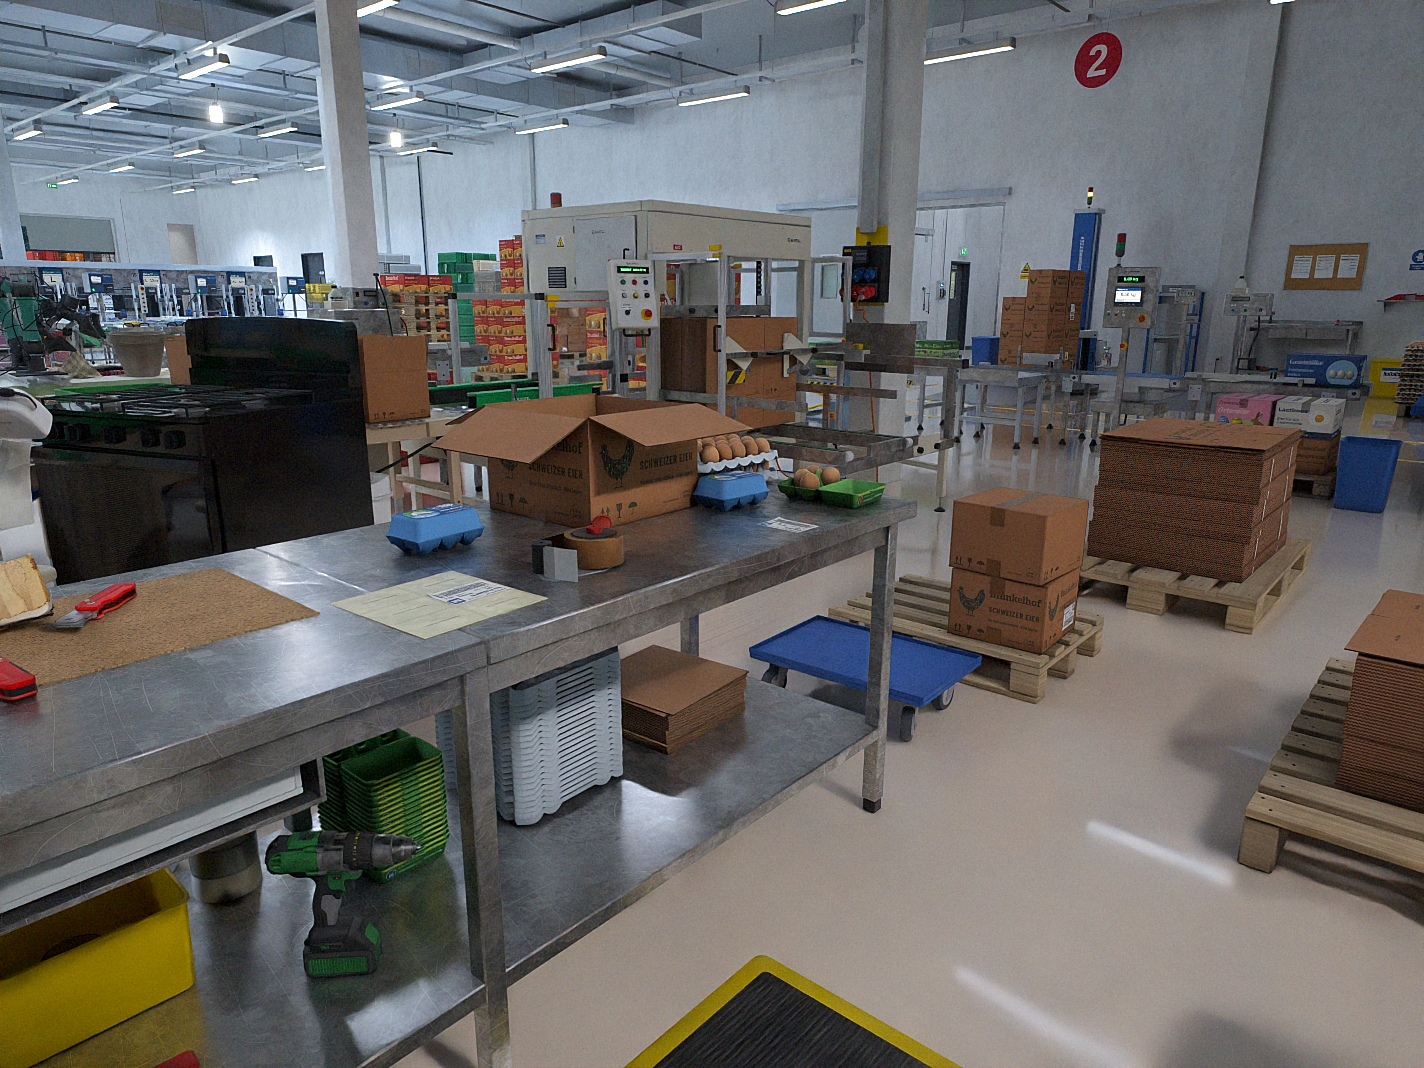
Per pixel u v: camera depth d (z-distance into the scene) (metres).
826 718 2.293
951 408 5.456
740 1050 1.571
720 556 1.665
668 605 1.591
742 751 2.124
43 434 1.249
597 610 1.406
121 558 2.960
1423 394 9.940
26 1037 1.236
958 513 3.059
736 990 1.708
